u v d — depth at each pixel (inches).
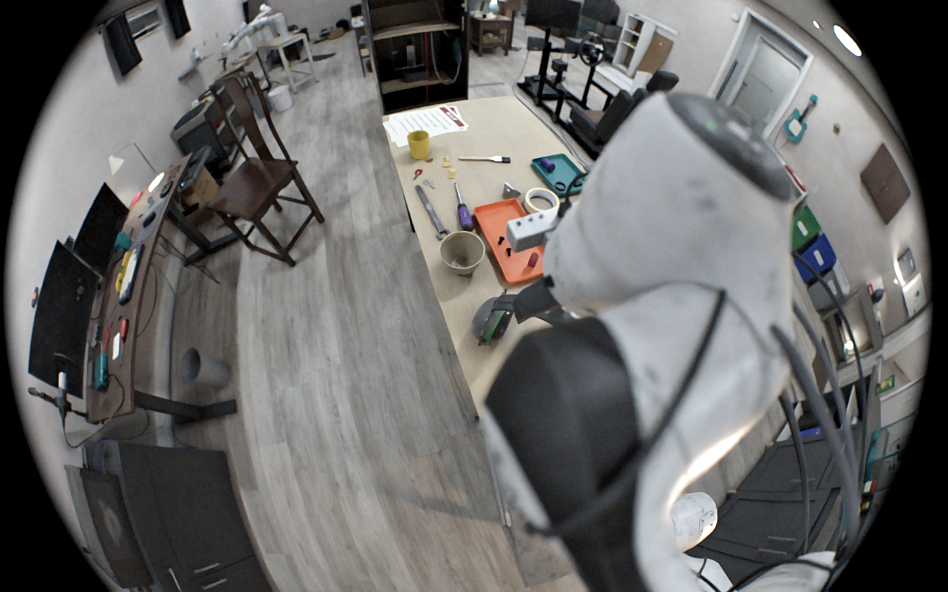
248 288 57.05
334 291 57.18
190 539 17.24
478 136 35.75
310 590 28.73
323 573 31.41
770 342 2.72
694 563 6.49
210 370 41.20
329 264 60.09
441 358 51.72
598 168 4.85
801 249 66.79
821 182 45.25
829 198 43.30
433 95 89.22
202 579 13.14
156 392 38.65
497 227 28.44
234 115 83.95
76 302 13.43
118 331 21.11
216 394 45.35
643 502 2.40
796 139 49.34
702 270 3.75
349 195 69.50
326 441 43.95
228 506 31.00
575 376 3.14
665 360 3.07
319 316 54.62
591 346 3.49
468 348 23.14
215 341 50.71
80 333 13.74
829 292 3.38
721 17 49.27
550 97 94.04
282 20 70.67
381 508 39.24
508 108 39.84
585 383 3.05
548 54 72.17
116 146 25.70
